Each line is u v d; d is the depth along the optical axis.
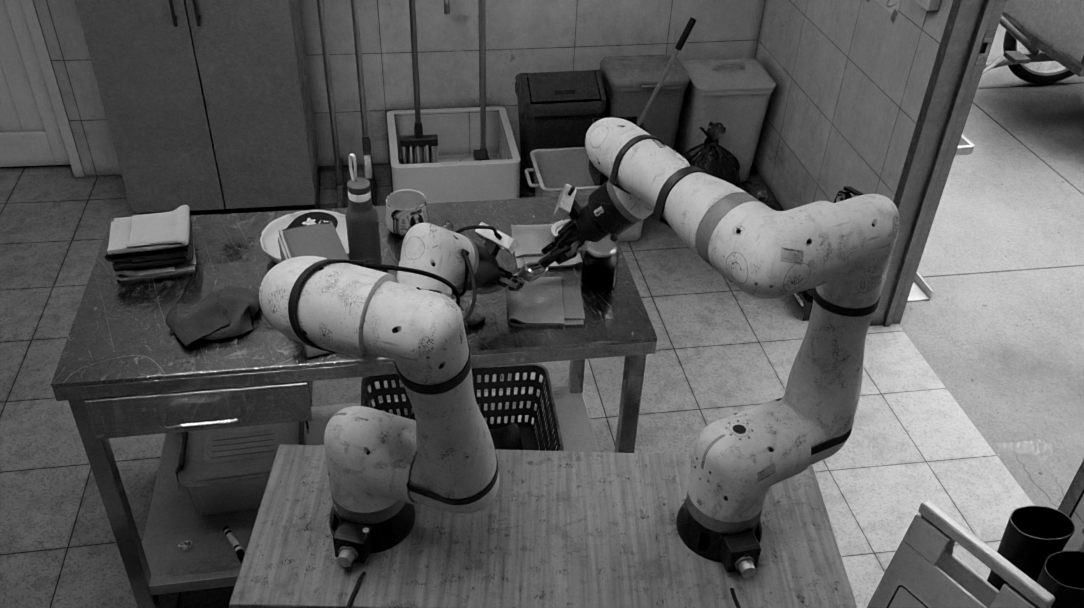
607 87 3.970
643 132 1.715
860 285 1.535
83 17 3.286
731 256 1.447
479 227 1.906
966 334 3.396
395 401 2.653
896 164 3.135
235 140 3.617
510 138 3.933
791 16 3.847
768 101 3.995
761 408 1.713
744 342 3.330
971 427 3.021
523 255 2.269
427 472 1.549
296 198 3.794
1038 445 2.966
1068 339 3.387
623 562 1.743
